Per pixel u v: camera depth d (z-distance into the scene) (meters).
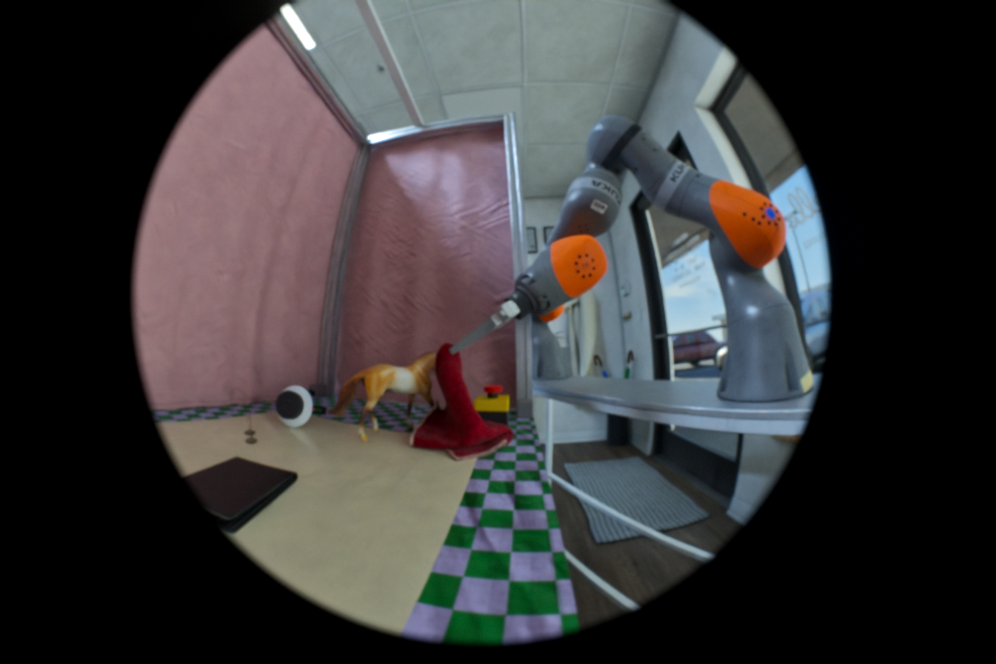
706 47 0.592
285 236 0.573
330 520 0.142
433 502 0.196
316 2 0.637
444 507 0.188
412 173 0.841
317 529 0.126
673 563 0.469
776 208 0.291
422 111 1.580
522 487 0.227
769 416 0.227
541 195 2.664
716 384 0.522
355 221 0.836
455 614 0.072
